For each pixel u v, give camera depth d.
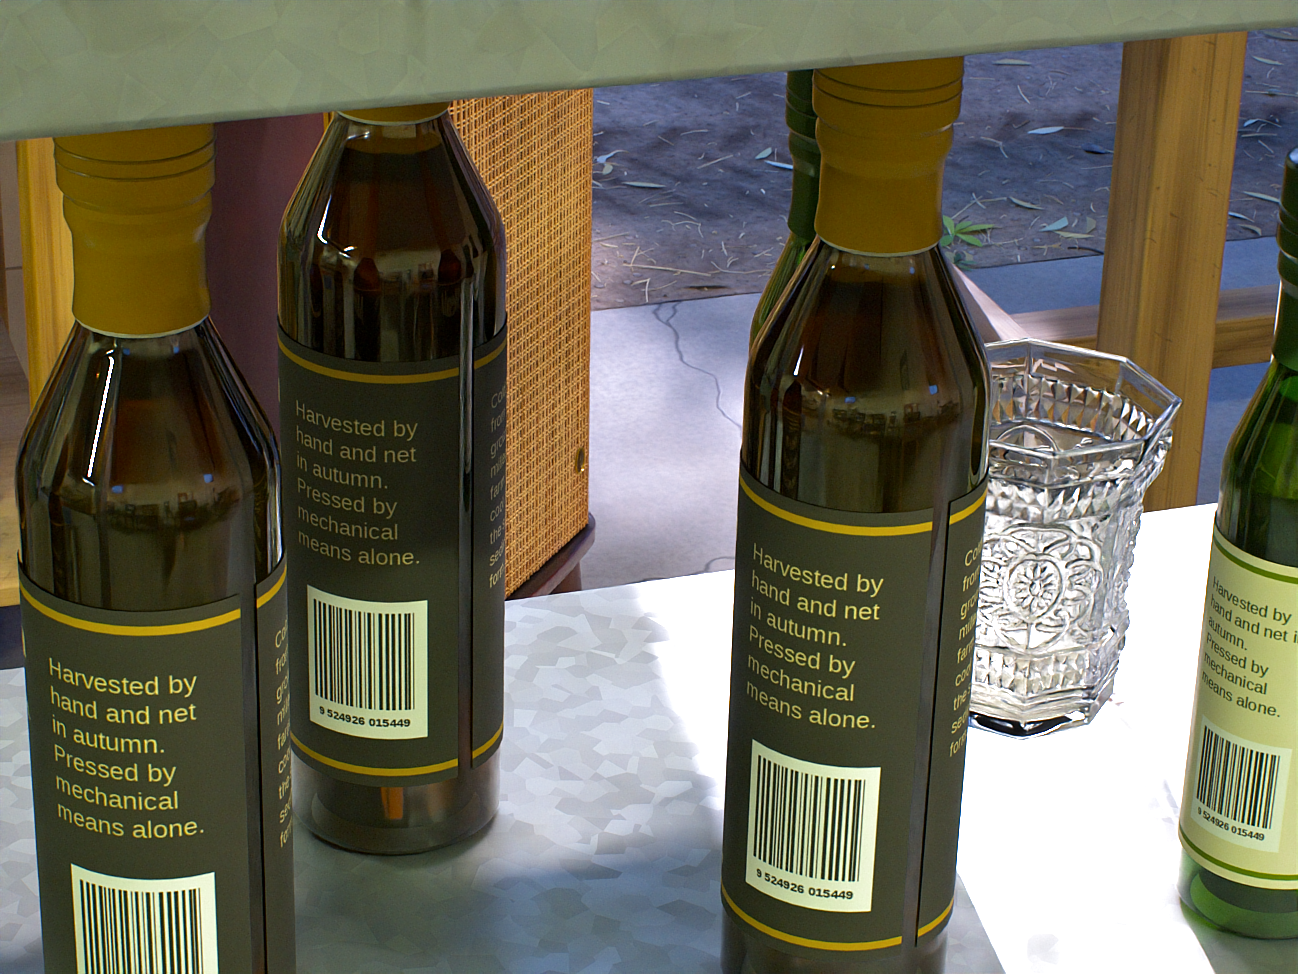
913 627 0.845
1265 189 4.068
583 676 1.073
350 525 0.924
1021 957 0.937
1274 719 0.913
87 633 0.776
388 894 0.956
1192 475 2.832
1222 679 0.920
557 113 2.603
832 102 0.802
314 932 0.938
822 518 0.831
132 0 0.513
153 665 0.778
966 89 4.361
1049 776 1.025
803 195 0.951
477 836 0.985
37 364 2.511
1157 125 2.674
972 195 4.021
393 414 0.907
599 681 1.070
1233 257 3.863
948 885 0.897
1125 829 0.999
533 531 2.726
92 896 0.809
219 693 0.787
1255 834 0.930
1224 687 0.920
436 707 0.951
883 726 0.855
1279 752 0.917
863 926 0.882
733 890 0.899
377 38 0.529
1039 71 4.435
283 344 0.919
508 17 0.534
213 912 0.812
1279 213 0.875
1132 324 2.758
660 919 0.949
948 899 0.900
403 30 0.529
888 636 0.844
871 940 0.885
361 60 0.529
